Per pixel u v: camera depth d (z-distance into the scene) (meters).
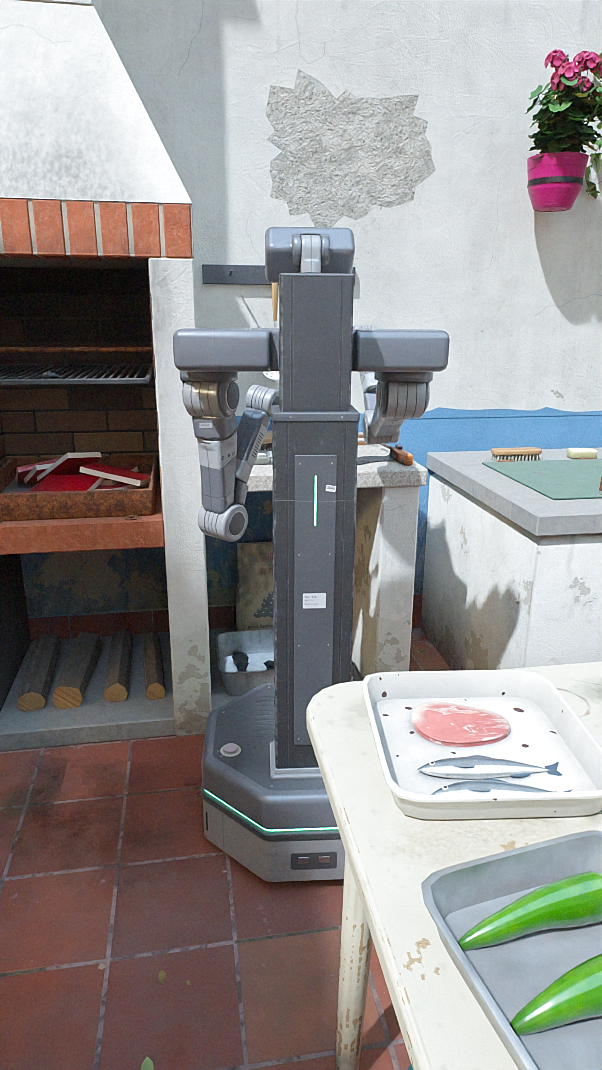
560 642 1.959
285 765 1.530
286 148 2.235
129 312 2.255
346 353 1.286
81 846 1.678
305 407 1.312
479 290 2.475
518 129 2.337
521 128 2.337
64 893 1.543
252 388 1.664
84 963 1.380
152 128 1.720
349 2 2.146
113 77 1.744
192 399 1.492
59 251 1.661
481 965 0.581
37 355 2.247
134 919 1.478
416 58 2.222
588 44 2.295
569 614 1.937
